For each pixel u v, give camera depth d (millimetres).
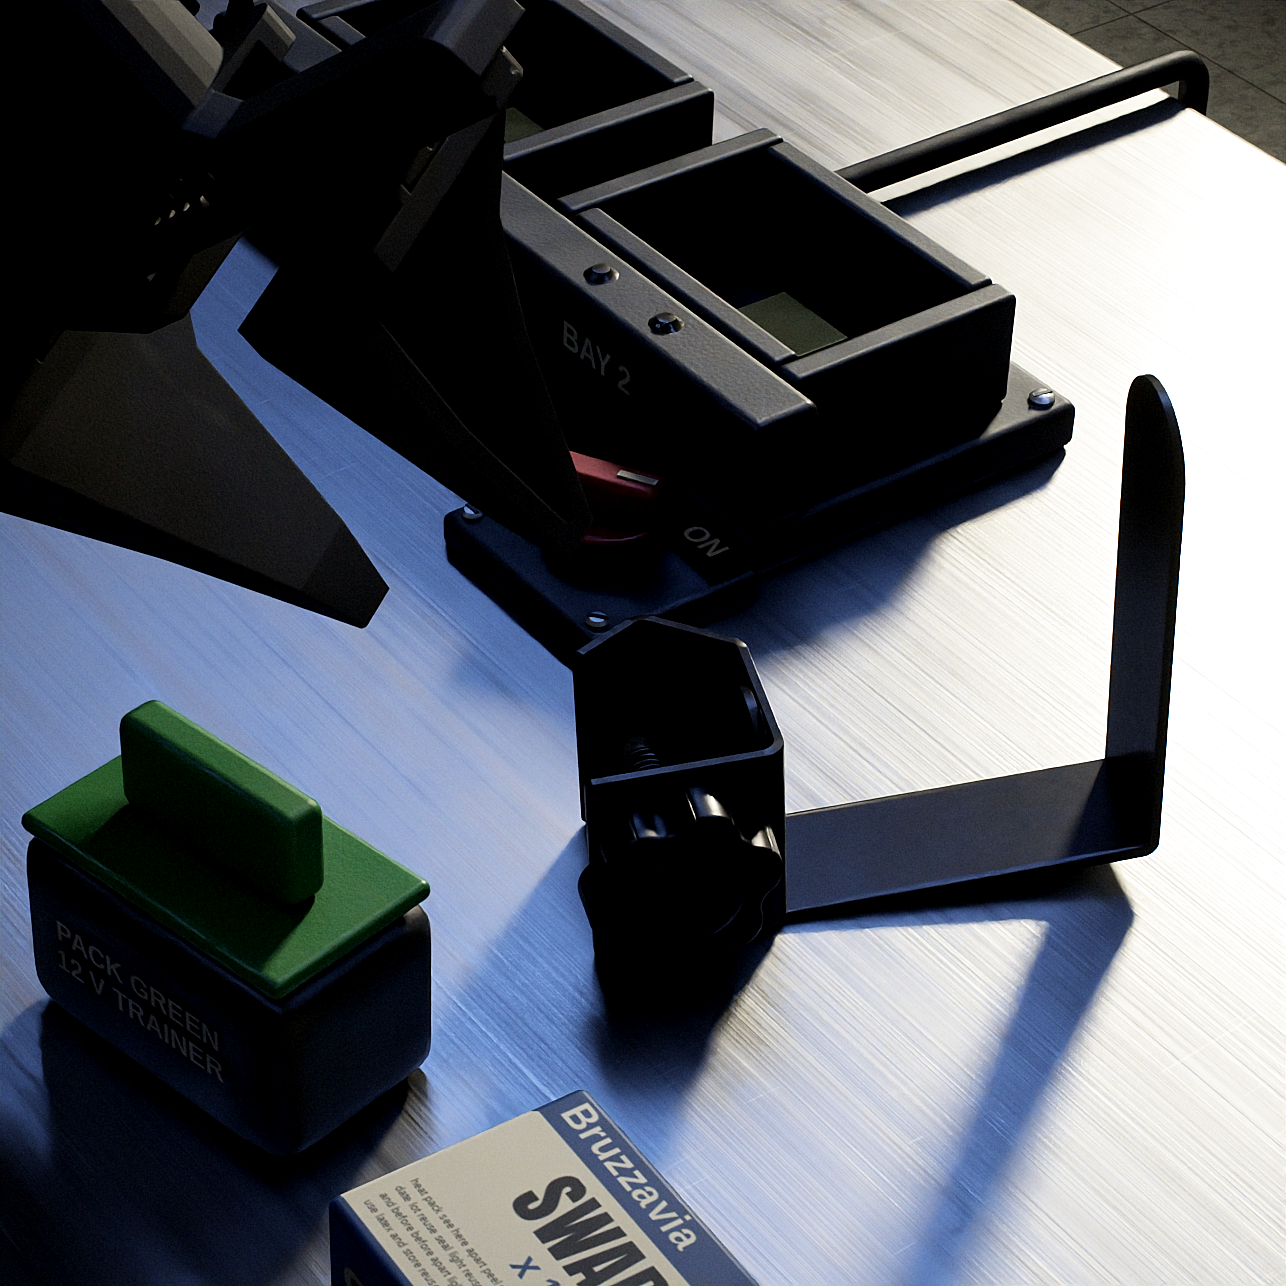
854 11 968
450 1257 563
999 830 688
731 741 677
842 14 967
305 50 857
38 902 631
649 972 661
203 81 573
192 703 720
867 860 683
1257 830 699
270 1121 610
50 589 749
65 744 708
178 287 591
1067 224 882
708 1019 651
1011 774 702
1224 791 708
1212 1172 624
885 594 757
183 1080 622
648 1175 578
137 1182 614
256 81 863
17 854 681
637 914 643
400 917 614
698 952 653
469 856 685
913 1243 609
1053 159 907
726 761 642
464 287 591
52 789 697
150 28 567
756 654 739
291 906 606
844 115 922
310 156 561
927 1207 616
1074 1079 642
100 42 560
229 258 856
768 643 742
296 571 639
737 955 665
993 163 905
